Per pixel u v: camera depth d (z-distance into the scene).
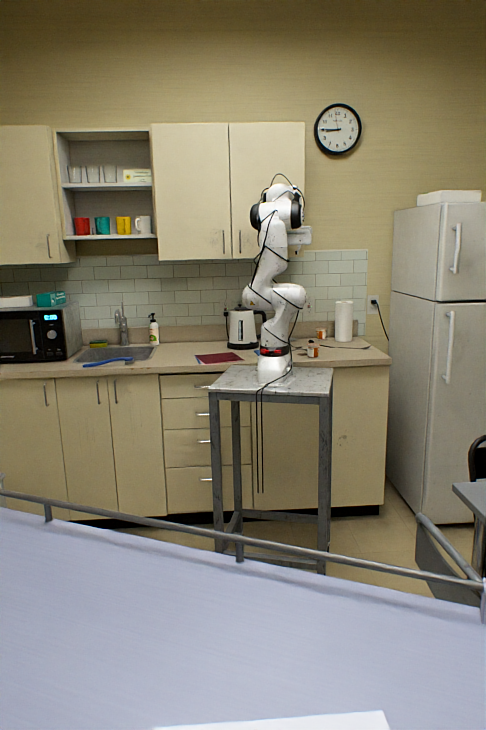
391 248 2.981
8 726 0.562
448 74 2.782
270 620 0.711
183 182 2.526
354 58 2.736
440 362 2.402
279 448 2.587
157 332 2.934
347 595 0.757
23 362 2.586
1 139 2.433
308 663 0.637
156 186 2.523
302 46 2.708
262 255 1.954
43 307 2.608
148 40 2.658
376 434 2.601
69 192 2.717
